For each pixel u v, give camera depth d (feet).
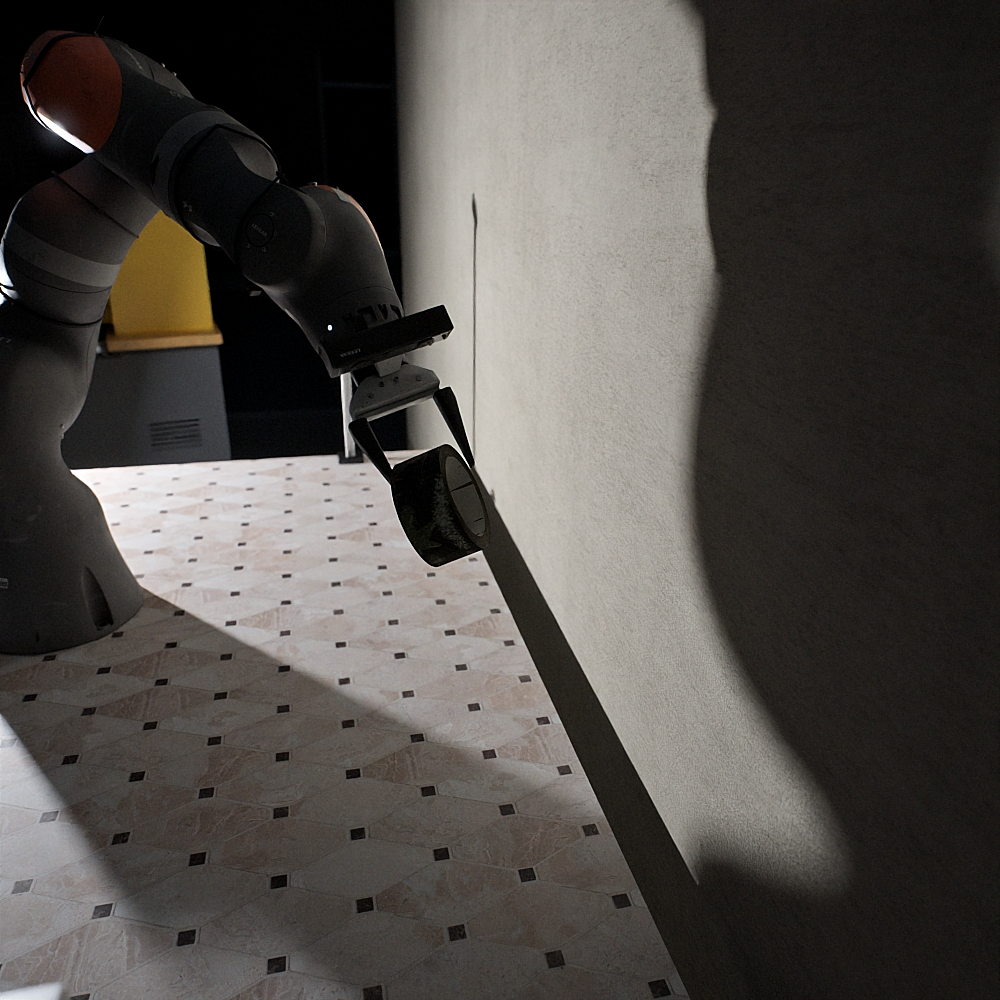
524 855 2.792
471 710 3.518
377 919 2.550
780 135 1.974
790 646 2.080
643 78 2.753
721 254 2.300
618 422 3.208
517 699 3.595
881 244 1.646
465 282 6.375
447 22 6.394
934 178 1.496
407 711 3.505
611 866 2.755
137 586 4.302
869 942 1.841
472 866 2.746
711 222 2.346
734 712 2.406
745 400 2.221
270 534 5.116
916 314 1.563
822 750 1.971
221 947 2.454
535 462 4.560
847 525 1.815
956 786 1.543
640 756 3.215
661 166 2.656
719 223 2.300
